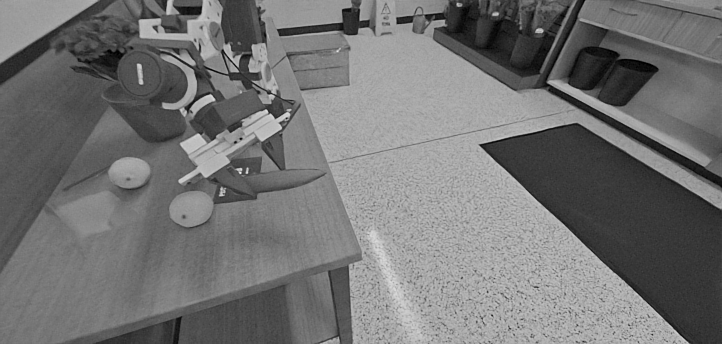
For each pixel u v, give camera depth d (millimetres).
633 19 1757
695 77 1833
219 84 937
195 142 407
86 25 517
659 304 1121
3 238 497
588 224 1410
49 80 683
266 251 471
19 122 579
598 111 2131
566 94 2336
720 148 1710
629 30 1788
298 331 860
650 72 1865
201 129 427
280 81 952
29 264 456
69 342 376
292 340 842
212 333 857
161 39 377
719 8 1422
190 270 447
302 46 2351
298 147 682
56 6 771
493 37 2746
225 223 515
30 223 552
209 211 495
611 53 2177
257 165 632
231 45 601
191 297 415
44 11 723
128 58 339
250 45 599
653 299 1135
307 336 850
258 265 453
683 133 1828
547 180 1643
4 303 410
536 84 2478
